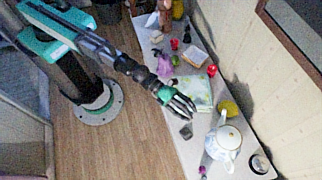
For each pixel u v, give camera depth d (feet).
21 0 3.142
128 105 5.953
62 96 6.138
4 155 3.586
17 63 6.810
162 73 3.204
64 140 5.448
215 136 2.299
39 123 5.065
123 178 4.946
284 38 1.744
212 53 3.487
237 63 2.776
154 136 5.466
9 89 6.292
